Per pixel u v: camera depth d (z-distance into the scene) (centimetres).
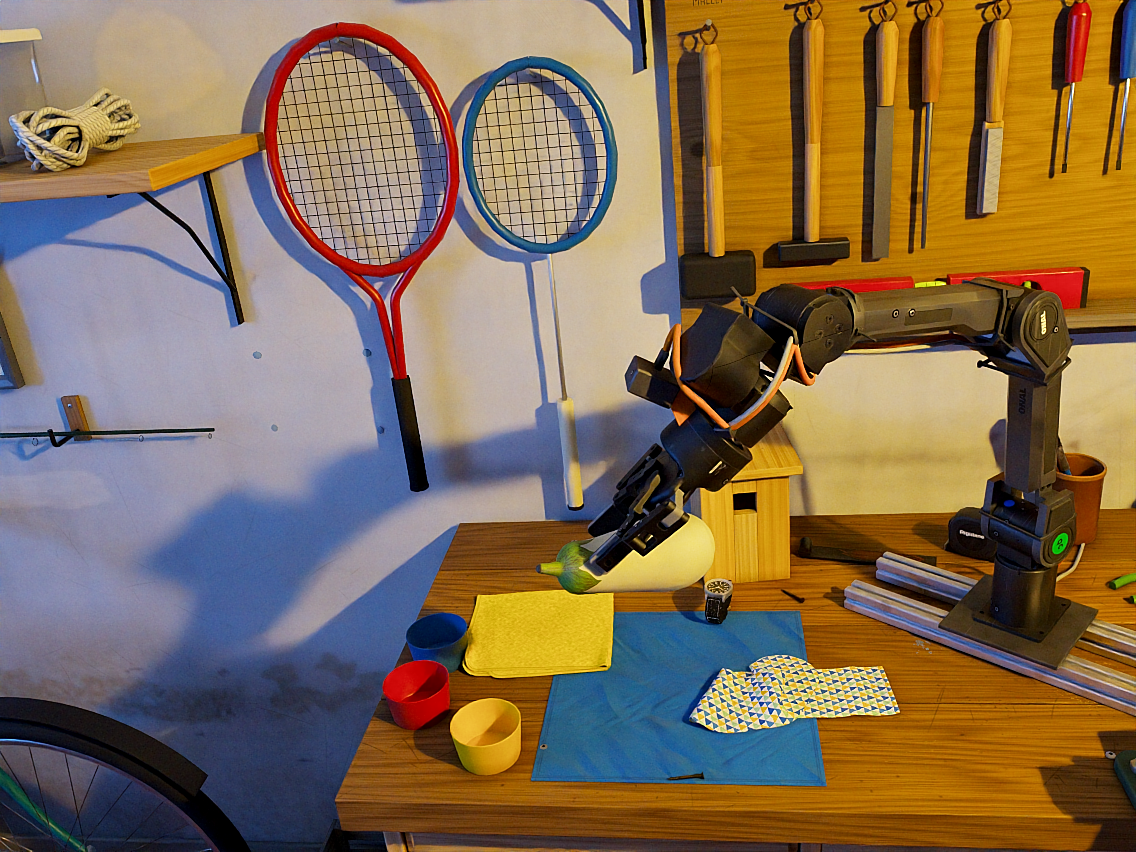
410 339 150.1
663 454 92.0
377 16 131.7
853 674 116.1
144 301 153.1
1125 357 138.0
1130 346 137.2
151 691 186.5
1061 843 96.2
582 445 154.3
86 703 190.0
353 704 181.5
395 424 156.4
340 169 140.6
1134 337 136.5
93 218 148.3
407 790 106.3
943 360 141.4
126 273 151.4
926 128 125.2
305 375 154.8
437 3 130.1
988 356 105.1
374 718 117.8
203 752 191.7
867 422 147.0
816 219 131.1
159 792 150.1
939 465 148.3
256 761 190.6
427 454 158.2
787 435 149.3
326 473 161.9
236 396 157.9
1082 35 118.0
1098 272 131.7
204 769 193.5
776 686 113.0
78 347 157.8
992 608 117.8
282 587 172.6
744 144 130.6
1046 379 101.6
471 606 137.9
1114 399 140.7
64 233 149.9
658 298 143.0
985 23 121.2
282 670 180.6
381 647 175.4
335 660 177.9
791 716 110.2
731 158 131.5
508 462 156.9
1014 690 111.7
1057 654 111.2
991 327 95.5
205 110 139.8
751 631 126.3
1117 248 130.2
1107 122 124.1
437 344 149.9
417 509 162.8
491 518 161.5
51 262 152.2
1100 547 136.6
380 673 177.7
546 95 133.3
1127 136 124.5
